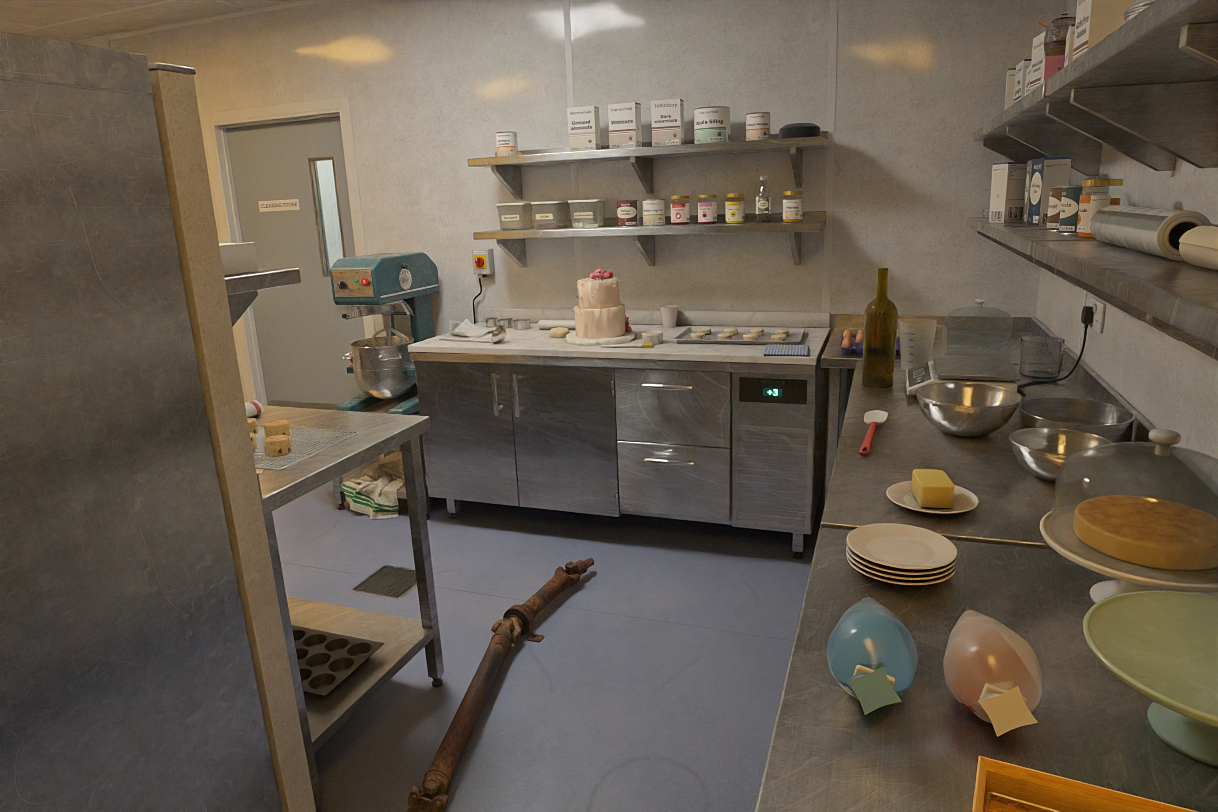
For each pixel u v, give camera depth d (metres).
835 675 0.910
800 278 3.509
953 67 3.087
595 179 3.719
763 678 2.452
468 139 3.890
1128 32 1.027
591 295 3.299
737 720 2.259
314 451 1.995
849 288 3.447
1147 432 1.708
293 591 3.141
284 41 4.109
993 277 3.235
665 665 2.545
